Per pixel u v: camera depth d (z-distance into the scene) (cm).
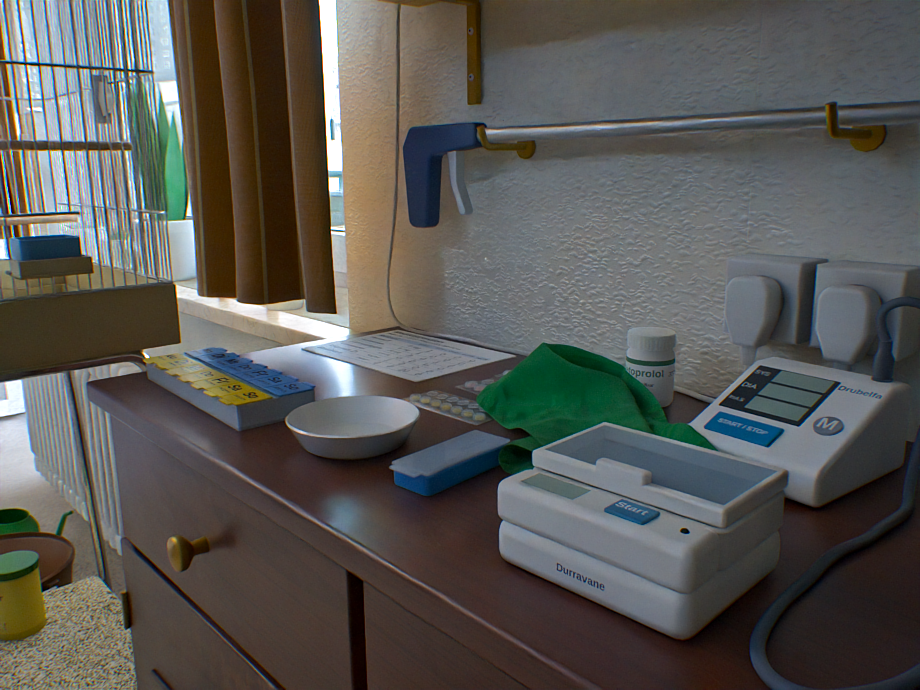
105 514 181.2
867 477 51.2
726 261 70.8
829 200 63.2
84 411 183.7
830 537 44.8
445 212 98.5
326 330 117.5
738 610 37.6
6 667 112.3
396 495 51.3
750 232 68.6
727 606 37.1
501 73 87.7
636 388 68.5
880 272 56.9
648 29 73.0
